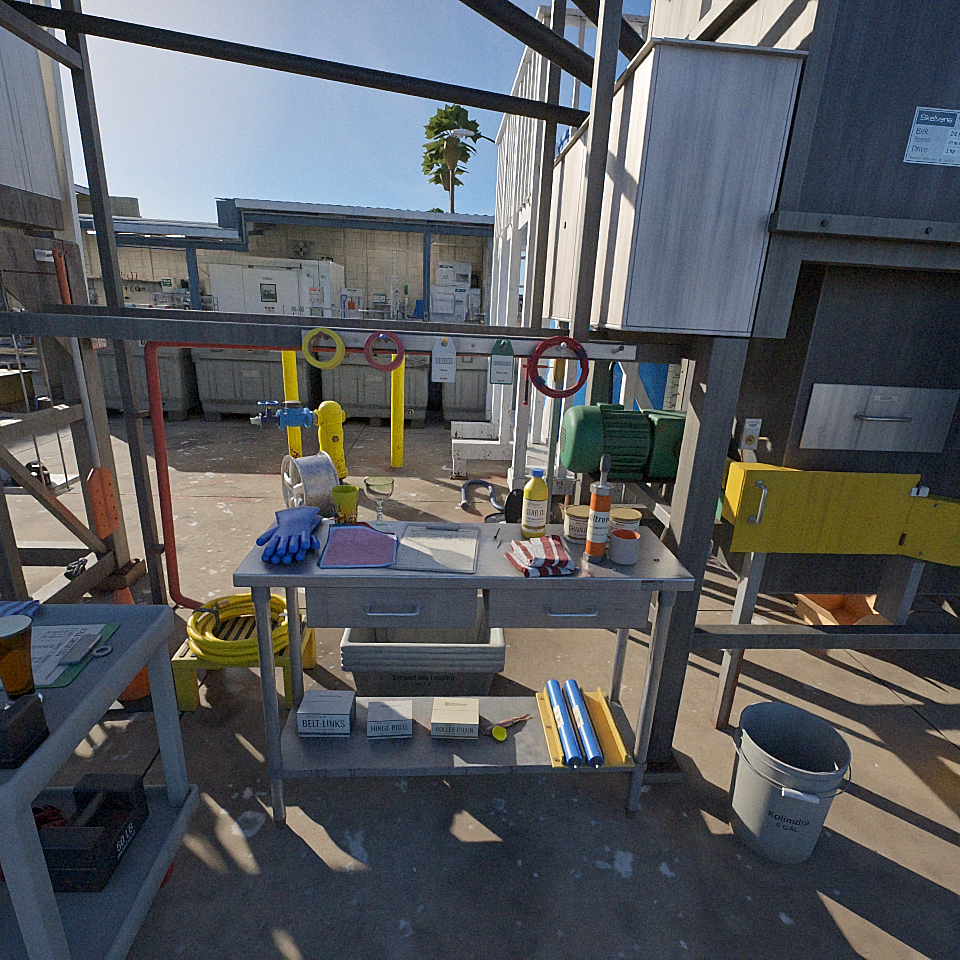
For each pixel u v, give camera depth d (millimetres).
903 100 1365
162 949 1381
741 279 1470
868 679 2579
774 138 1370
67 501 4172
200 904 1486
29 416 2375
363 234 15467
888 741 2200
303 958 1377
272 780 1642
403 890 1549
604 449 2386
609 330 2503
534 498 1658
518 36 1897
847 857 1713
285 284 13672
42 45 1888
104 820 1346
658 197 1392
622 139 1515
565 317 2168
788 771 1575
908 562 1900
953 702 2451
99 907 1230
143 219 13699
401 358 1606
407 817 1768
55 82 2443
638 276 1448
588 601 1527
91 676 1124
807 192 1415
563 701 1900
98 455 2669
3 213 2212
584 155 1930
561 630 2840
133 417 2440
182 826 1424
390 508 4376
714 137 1359
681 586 1501
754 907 1553
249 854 1625
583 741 1744
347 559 1484
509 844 1697
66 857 1220
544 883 1588
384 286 15930
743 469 1775
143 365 6595
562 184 2285
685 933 1478
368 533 1611
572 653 2655
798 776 1567
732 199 1406
